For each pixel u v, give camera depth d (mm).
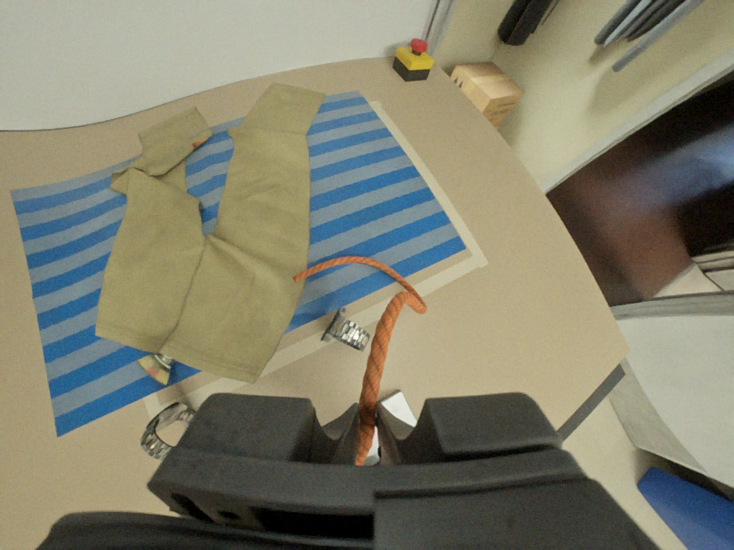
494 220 419
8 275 281
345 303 342
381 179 404
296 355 316
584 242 1604
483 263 391
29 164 326
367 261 352
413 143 438
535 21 893
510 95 1060
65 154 339
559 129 1081
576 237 1600
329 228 367
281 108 417
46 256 293
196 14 306
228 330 309
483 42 1067
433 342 346
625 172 1979
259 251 340
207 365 289
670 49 742
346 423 90
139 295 301
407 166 419
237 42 360
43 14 273
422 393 326
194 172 361
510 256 404
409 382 327
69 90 320
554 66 965
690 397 973
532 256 412
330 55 462
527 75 1080
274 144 376
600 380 371
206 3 302
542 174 1299
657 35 696
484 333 360
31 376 256
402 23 444
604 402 1293
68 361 265
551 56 958
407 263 370
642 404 1136
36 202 311
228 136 388
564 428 342
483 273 386
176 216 334
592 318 402
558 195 1685
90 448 246
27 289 280
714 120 2441
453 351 347
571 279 415
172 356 269
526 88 1119
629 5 733
